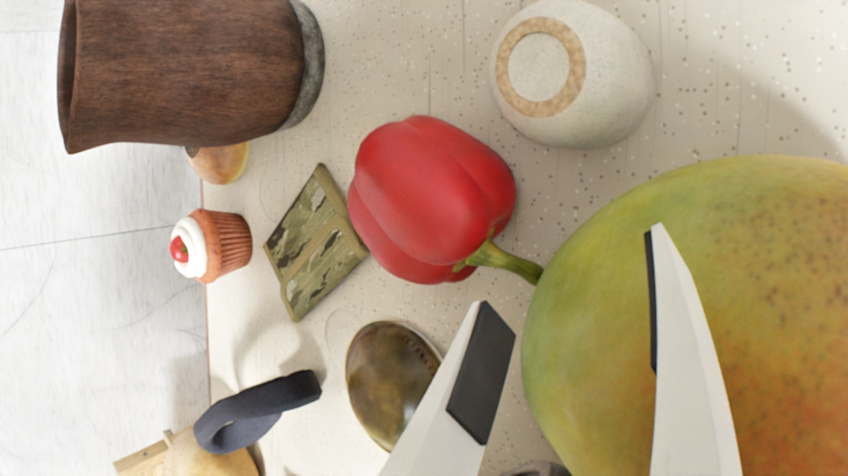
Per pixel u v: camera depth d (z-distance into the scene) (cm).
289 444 43.5
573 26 12.3
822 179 5.4
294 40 29.6
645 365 7.9
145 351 100.8
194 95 28.1
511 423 21.7
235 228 44.0
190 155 45.4
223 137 31.9
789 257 5.5
